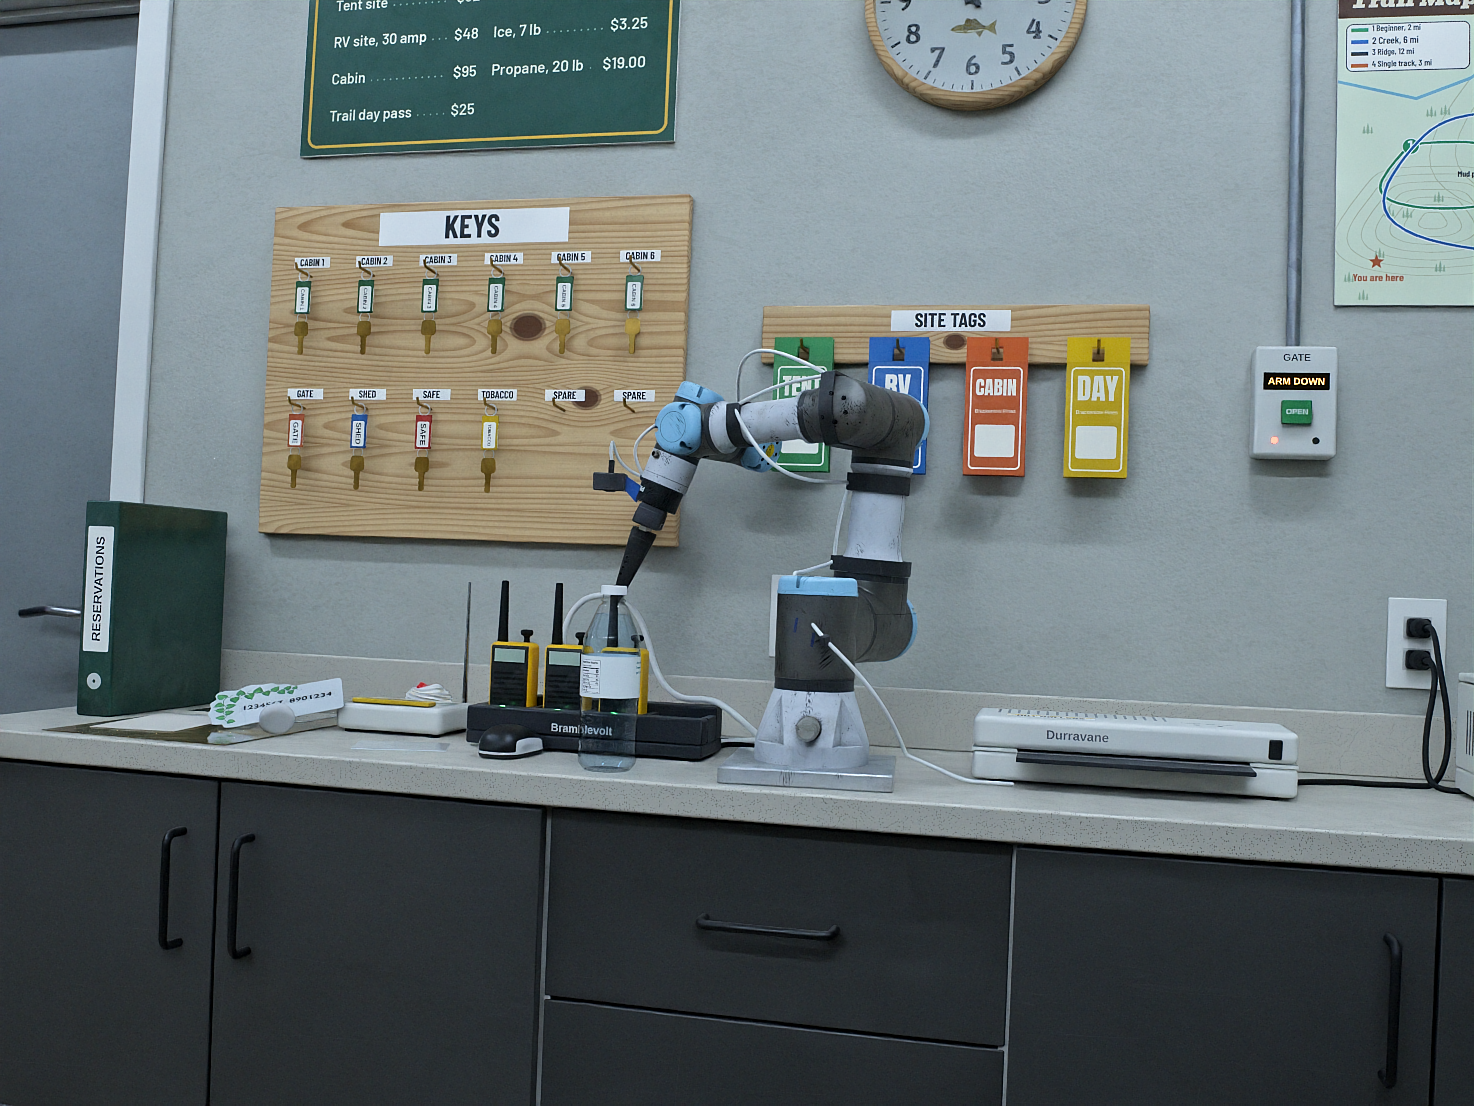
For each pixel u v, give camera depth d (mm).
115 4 2270
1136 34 1841
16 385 2322
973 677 1861
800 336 1916
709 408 1656
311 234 2092
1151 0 1838
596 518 1970
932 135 1899
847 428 1543
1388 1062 1263
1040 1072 1369
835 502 1912
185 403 2155
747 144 1960
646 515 1771
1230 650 1786
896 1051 1420
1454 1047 1282
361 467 2033
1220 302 1804
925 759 1750
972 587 1865
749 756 1569
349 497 2061
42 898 1641
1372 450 1755
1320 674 1760
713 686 1929
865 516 1630
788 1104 1444
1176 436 1811
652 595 1968
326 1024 1549
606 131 2001
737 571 1941
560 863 1511
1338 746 1739
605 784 1478
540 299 2002
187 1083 1588
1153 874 1351
